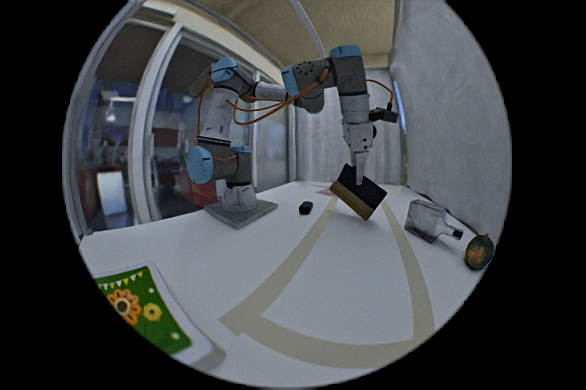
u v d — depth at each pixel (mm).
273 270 164
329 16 1091
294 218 369
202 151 243
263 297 109
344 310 78
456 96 125
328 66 175
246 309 85
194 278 113
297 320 74
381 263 141
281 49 1980
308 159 1026
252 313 81
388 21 795
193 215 333
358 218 331
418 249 131
